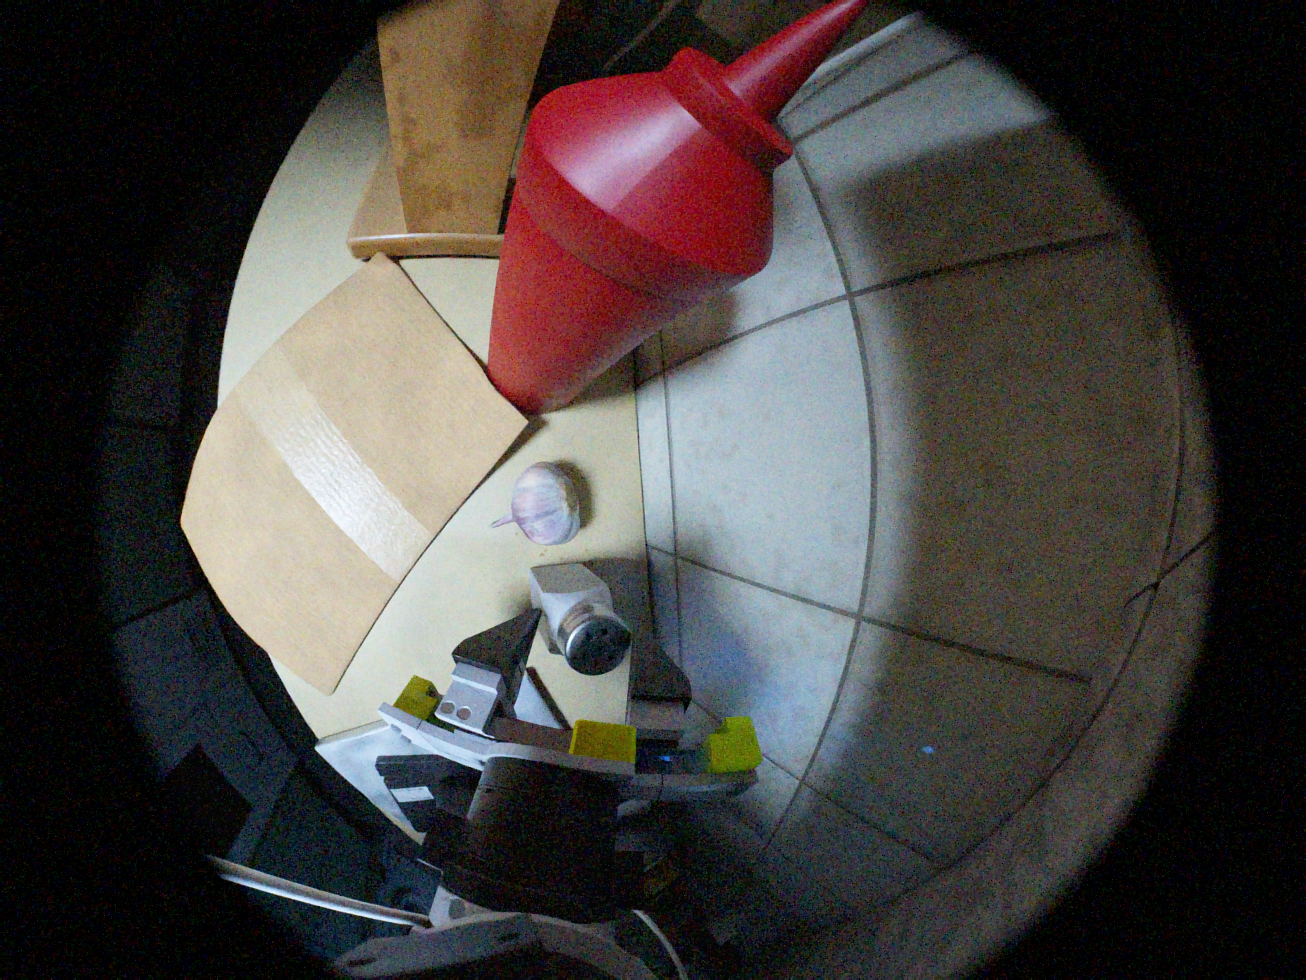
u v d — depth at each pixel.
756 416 0.149
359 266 0.097
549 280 0.060
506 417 0.169
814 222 0.084
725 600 0.191
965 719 0.058
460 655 0.099
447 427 0.162
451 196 0.085
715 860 0.247
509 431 0.172
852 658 0.112
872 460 0.099
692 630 0.229
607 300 0.066
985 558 0.061
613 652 0.148
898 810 0.072
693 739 0.252
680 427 0.207
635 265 0.050
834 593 0.122
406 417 0.146
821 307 0.100
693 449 0.199
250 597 0.075
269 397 0.078
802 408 0.124
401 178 0.057
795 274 0.105
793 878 0.123
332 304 0.093
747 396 0.151
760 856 0.164
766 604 0.160
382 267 0.106
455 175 0.072
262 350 0.067
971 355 0.054
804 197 0.081
